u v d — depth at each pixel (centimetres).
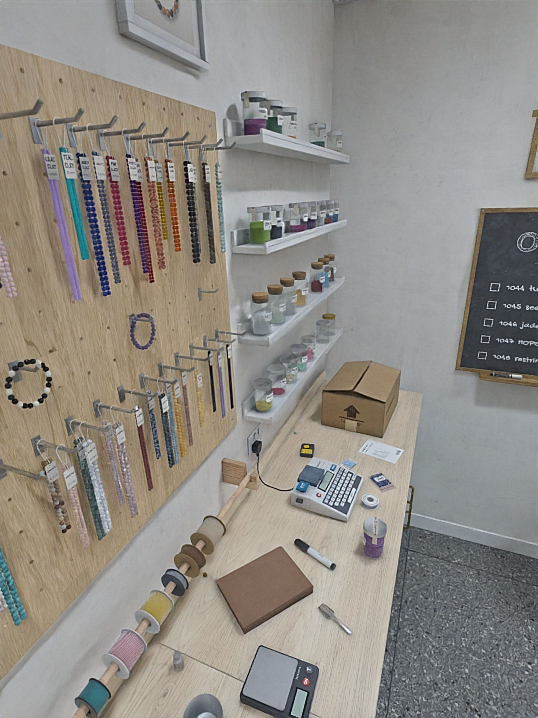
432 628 182.7
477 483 214.0
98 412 67.9
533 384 177.7
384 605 99.3
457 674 165.1
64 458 62.7
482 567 211.2
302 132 147.3
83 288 62.1
